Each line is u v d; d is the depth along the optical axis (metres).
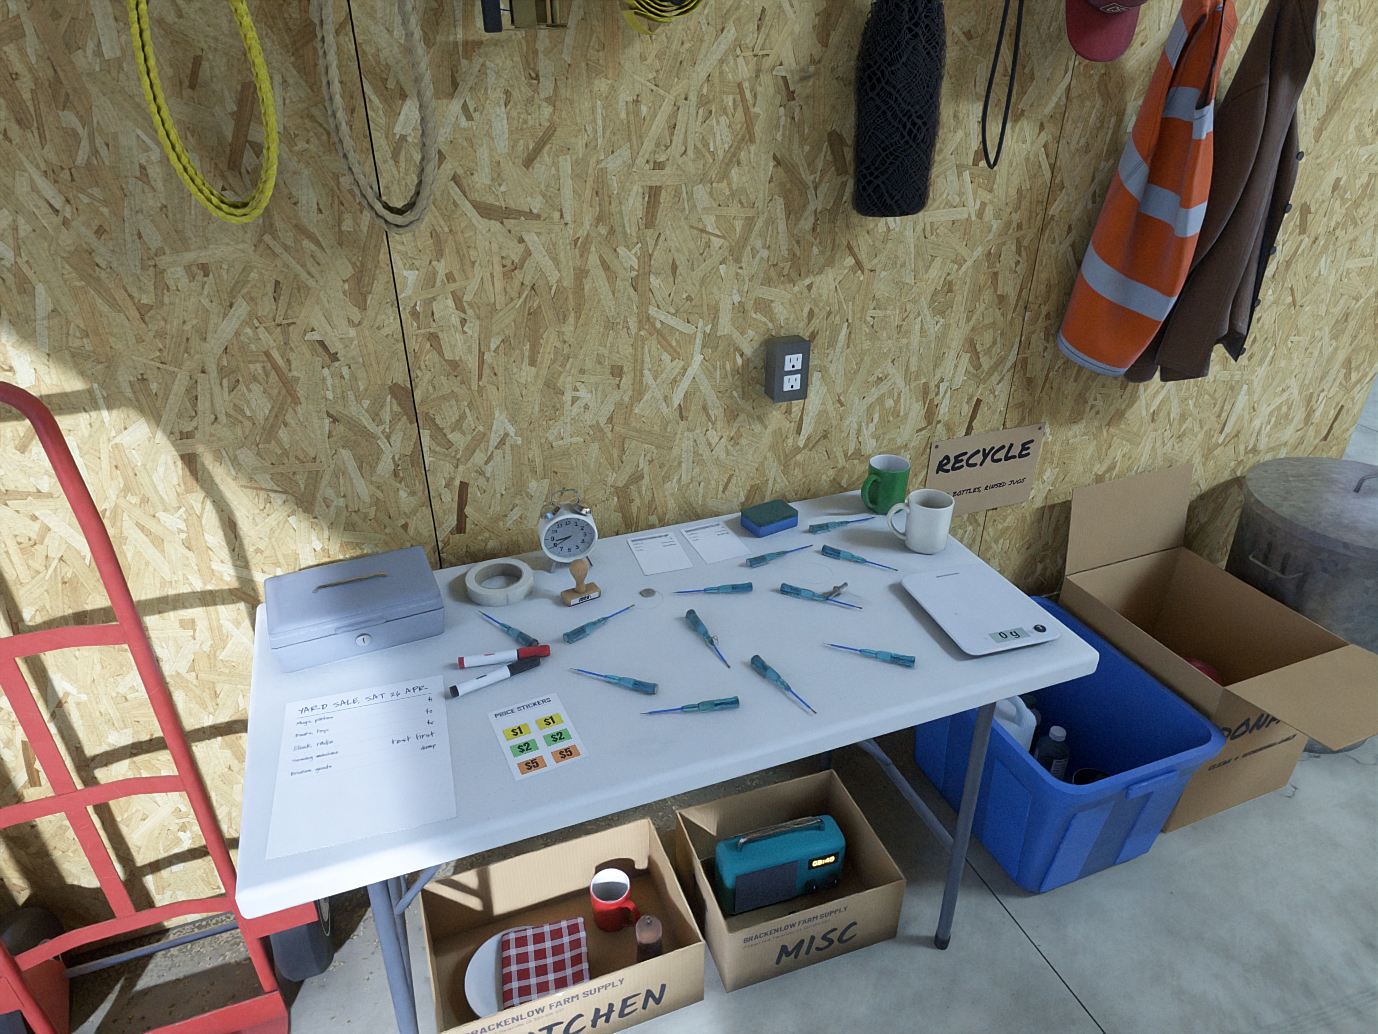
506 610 1.437
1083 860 1.786
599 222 1.400
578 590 1.448
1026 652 1.339
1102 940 1.731
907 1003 1.621
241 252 1.240
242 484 1.391
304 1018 1.598
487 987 1.622
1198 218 1.603
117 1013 1.606
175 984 1.655
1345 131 1.874
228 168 1.188
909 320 1.700
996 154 1.522
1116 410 2.022
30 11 1.044
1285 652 2.014
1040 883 1.793
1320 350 2.182
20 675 1.182
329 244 1.276
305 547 1.477
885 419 1.793
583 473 1.601
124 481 1.326
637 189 1.397
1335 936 1.738
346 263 1.295
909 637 1.372
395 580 1.365
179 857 1.676
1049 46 1.536
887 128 1.390
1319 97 1.806
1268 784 2.037
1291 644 1.997
